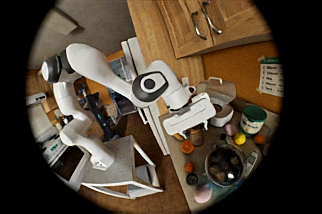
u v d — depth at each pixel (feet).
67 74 0.570
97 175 0.702
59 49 2.095
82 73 0.548
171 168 2.318
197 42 0.967
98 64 0.606
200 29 0.787
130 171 0.865
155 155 3.225
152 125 2.397
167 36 1.773
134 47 1.782
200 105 0.671
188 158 0.835
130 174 0.807
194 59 2.040
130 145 1.504
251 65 0.700
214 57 1.585
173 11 1.105
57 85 0.554
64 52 0.435
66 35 1.763
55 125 2.298
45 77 0.320
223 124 1.028
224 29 0.472
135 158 3.217
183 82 2.125
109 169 0.880
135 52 1.817
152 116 2.365
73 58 0.458
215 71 1.713
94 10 1.620
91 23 2.178
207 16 0.489
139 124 6.420
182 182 0.517
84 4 1.122
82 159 2.225
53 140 1.389
